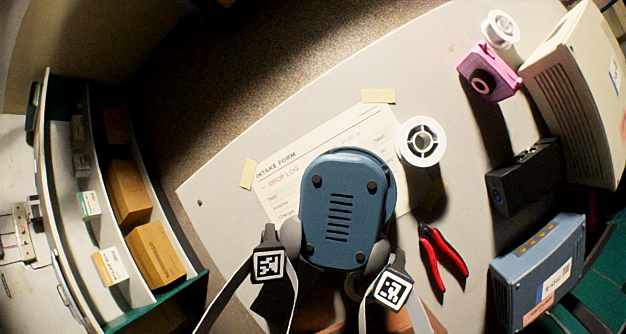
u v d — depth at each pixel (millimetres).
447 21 206
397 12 867
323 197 134
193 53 1217
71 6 460
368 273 120
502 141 197
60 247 472
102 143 1107
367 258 127
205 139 1194
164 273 1004
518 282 135
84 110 958
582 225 100
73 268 695
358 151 211
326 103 258
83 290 678
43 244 561
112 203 1084
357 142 249
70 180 942
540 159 150
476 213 211
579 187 127
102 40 841
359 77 246
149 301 799
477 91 189
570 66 81
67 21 512
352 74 248
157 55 1301
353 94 249
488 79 161
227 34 1119
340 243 132
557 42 88
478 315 203
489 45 191
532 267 131
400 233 239
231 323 1228
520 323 126
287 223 140
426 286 229
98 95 1141
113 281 736
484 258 206
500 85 157
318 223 135
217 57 1160
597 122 68
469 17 195
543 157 148
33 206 531
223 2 908
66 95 875
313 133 264
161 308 1112
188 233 1271
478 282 207
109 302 794
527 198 157
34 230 533
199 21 1206
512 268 156
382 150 241
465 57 174
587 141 93
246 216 295
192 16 1187
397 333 168
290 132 272
